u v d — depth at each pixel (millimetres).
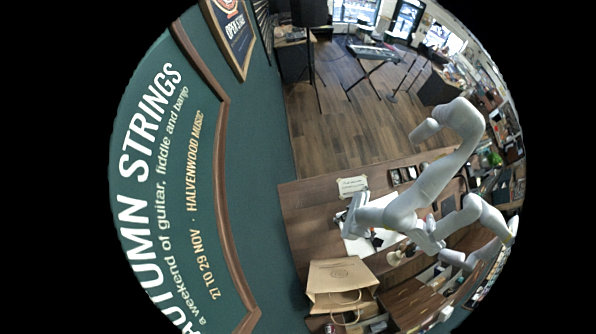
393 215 269
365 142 1737
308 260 579
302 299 472
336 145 1729
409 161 687
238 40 285
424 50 2482
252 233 308
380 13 1603
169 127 99
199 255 114
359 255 579
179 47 60
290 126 1802
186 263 85
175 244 81
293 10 552
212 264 130
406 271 1309
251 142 440
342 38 2376
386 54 1117
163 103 79
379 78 2065
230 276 154
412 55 2505
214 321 59
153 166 73
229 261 162
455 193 631
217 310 81
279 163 842
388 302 937
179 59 77
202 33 103
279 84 1567
